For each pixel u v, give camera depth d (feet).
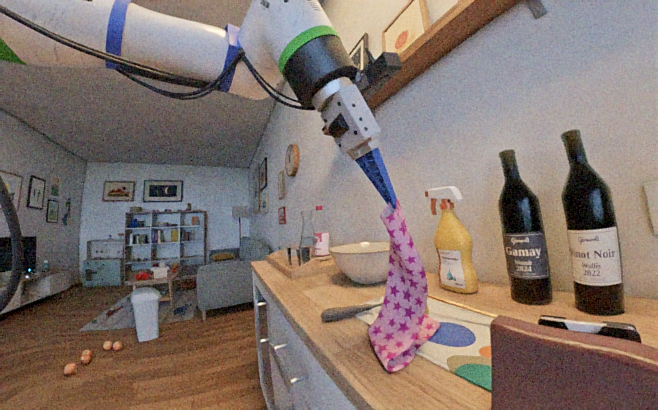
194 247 14.262
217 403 3.126
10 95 4.757
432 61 1.957
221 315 7.143
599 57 0.895
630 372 0.241
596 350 0.288
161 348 4.805
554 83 1.146
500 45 1.431
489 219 1.550
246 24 0.914
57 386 2.692
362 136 0.876
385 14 2.611
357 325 1.119
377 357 0.820
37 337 4.059
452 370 0.664
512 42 1.352
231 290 6.986
